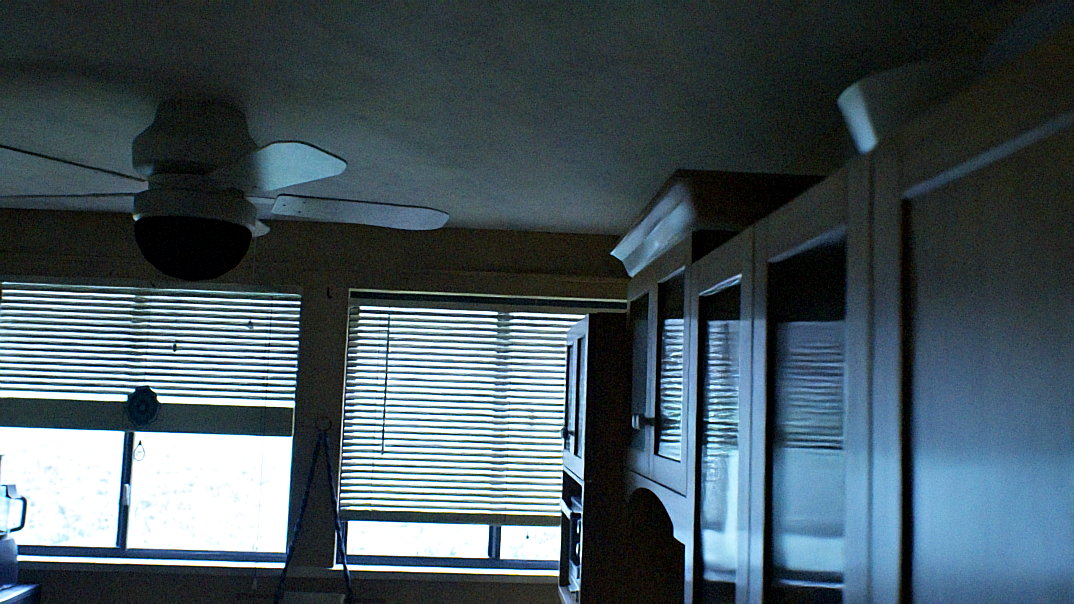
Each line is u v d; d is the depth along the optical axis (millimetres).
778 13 1426
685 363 1638
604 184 2582
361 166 2478
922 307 771
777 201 1615
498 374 3276
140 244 1954
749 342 1246
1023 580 612
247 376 3230
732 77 1710
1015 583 621
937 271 747
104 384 3203
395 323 3282
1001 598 637
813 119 1939
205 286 3239
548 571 3262
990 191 673
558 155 2296
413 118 2033
